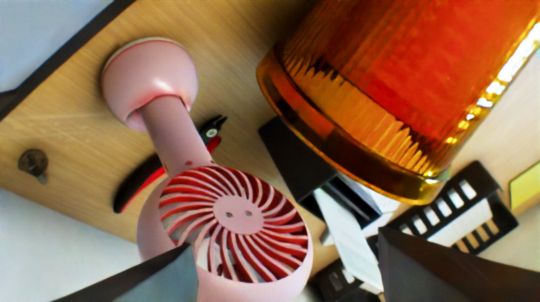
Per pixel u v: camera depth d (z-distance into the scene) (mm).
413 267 92
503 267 79
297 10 445
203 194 326
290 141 513
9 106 361
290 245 340
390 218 961
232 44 444
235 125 518
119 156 484
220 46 440
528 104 870
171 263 106
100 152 471
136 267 104
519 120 898
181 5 396
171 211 307
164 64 388
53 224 487
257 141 549
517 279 73
